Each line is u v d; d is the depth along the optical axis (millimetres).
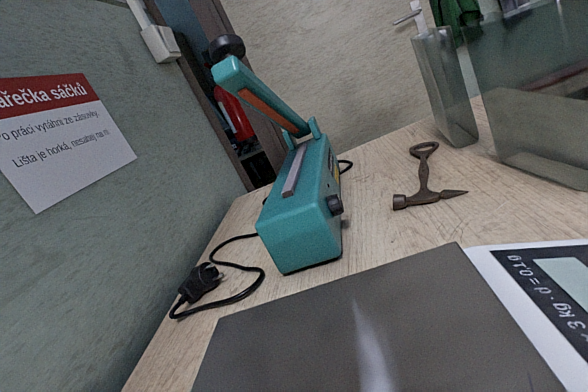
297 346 180
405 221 379
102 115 500
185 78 848
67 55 481
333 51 1623
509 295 165
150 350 381
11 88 375
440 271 181
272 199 410
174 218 575
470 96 1914
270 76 1695
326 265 373
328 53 1629
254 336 203
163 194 572
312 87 1698
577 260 180
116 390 358
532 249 195
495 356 129
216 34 1681
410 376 137
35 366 295
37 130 386
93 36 555
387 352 152
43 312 319
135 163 533
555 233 266
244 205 717
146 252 480
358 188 522
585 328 140
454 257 186
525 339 129
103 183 453
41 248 340
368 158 625
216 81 343
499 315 143
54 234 359
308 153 535
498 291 170
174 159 649
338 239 374
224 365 192
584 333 138
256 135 1867
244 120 1928
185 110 778
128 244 453
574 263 178
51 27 472
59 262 352
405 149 580
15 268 310
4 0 414
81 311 355
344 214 464
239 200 770
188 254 574
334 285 212
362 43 1598
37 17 454
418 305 167
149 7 793
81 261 377
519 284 170
